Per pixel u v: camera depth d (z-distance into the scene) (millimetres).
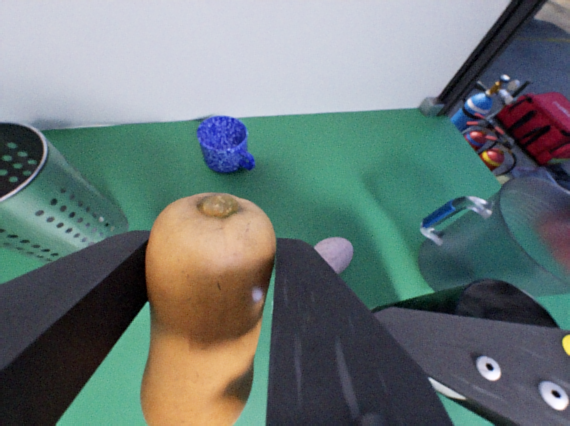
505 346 73
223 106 516
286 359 50
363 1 401
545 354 70
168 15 356
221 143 492
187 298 74
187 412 99
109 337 74
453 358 74
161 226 76
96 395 286
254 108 539
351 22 426
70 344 60
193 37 389
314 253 92
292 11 390
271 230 89
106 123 486
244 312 85
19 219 229
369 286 397
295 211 448
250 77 473
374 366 50
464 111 1515
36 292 63
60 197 254
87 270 73
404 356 53
